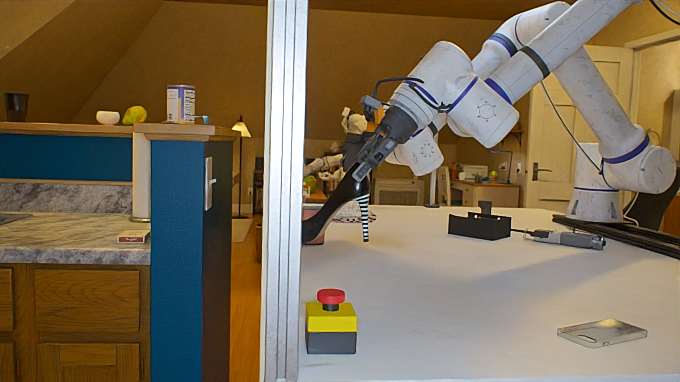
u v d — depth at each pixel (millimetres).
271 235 648
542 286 1173
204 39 7072
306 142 8802
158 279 1336
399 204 8831
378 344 803
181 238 1332
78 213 1894
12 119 1882
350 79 7756
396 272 1257
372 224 1981
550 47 1229
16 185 1873
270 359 662
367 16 6877
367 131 1468
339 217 2005
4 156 1880
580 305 1038
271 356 662
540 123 4427
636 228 1911
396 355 764
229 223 2006
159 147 1307
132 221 1755
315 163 4676
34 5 4976
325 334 755
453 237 1761
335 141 8847
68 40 5659
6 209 1877
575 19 1223
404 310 972
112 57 7026
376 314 944
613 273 1319
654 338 865
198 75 7579
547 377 706
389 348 789
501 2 6110
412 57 7462
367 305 994
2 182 1869
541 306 1024
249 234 6855
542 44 1235
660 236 1788
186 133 1292
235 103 8061
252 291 4307
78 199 1898
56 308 1327
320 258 1378
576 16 1224
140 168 1740
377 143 1123
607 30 4850
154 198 1317
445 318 935
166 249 1331
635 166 1798
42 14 4990
